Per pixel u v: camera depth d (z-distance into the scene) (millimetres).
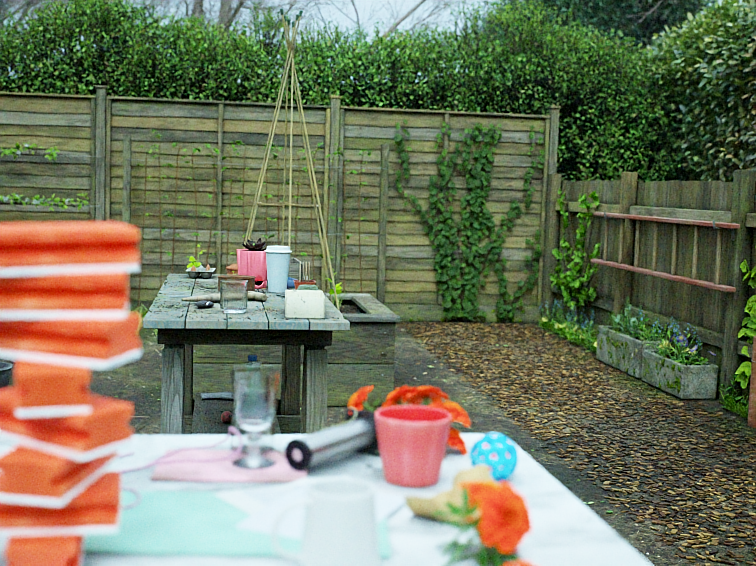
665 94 9796
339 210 8703
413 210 8770
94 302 1051
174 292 3446
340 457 1583
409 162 8779
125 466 1494
